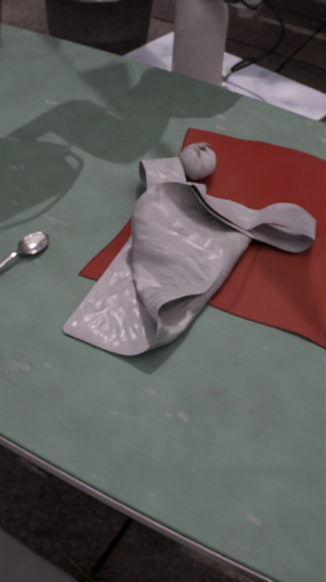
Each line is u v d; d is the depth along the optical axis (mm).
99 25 2403
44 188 934
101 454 664
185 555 1362
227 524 621
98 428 684
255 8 1144
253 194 951
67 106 1080
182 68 1274
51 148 999
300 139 1055
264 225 894
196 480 651
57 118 1055
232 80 1419
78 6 2351
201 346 763
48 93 1106
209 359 752
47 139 1014
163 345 748
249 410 709
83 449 667
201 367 744
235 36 2942
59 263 838
